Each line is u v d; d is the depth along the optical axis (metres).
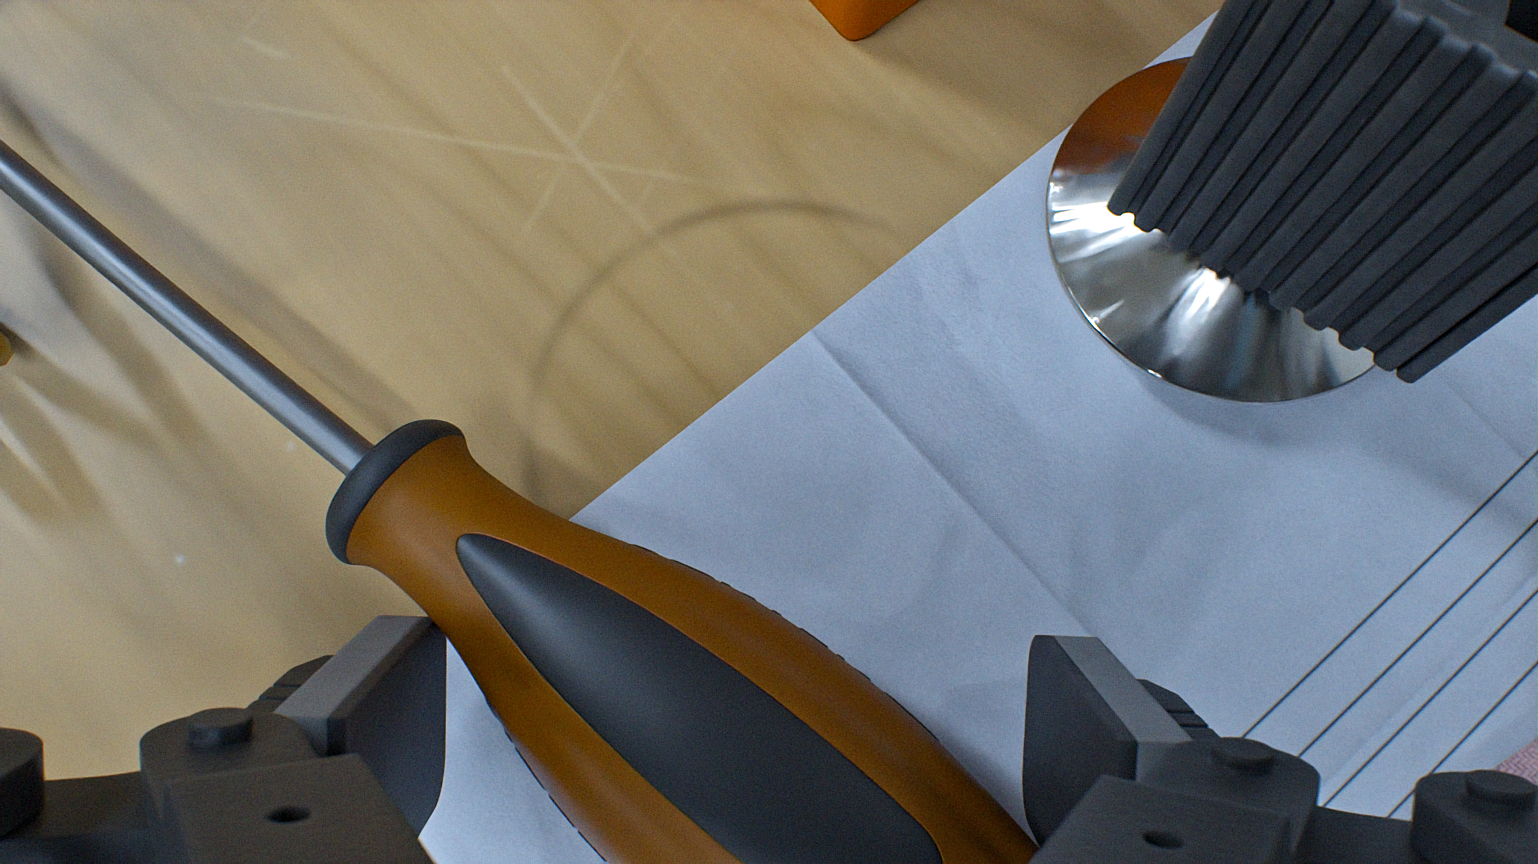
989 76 0.189
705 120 0.186
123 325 0.175
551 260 0.179
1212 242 0.146
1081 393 0.174
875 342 0.176
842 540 0.168
